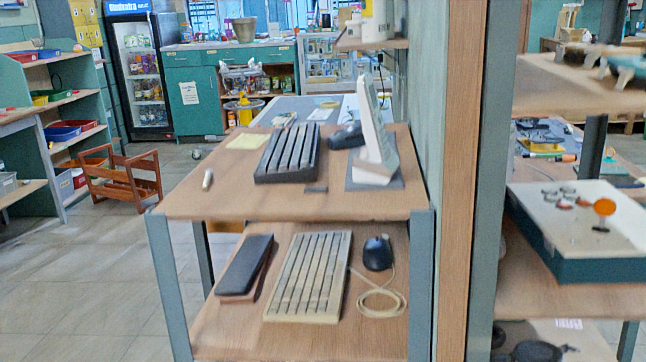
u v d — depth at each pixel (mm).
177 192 829
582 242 791
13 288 2414
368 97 772
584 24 4539
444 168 666
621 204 917
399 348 830
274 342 862
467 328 770
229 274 1037
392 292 981
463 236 701
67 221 3131
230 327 909
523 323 1227
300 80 4475
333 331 882
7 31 3296
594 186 1004
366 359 810
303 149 900
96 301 2266
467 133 645
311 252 1123
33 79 3520
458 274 725
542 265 865
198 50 4365
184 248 2711
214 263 2537
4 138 3062
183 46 4404
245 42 4406
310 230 1270
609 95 668
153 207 770
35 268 2592
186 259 2592
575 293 782
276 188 821
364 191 787
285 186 828
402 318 906
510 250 920
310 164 852
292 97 2718
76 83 3700
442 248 712
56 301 2284
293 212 725
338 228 1271
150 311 2167
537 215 893
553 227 845
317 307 935
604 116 1137
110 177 3179
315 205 745
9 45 3293
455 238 704
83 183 3581
